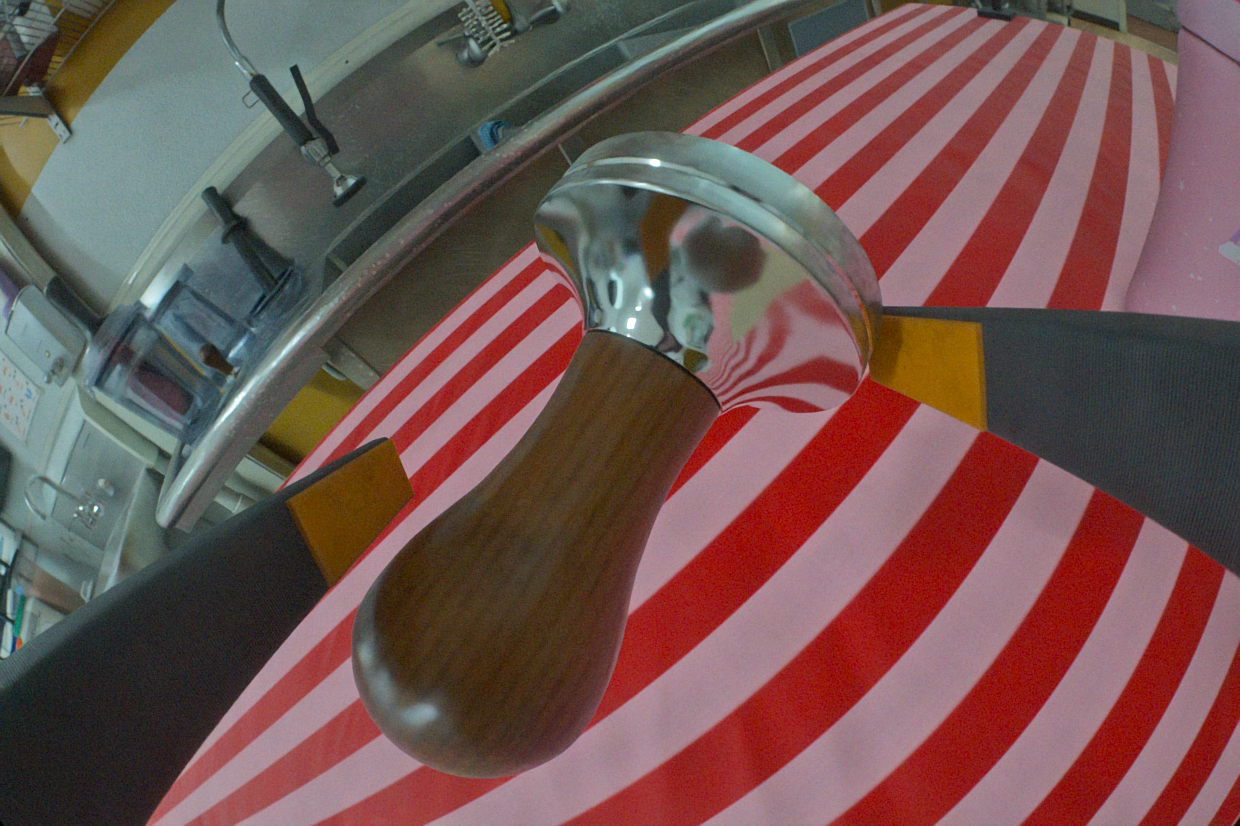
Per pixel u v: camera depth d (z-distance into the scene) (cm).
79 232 44.8
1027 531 12.3
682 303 5.4
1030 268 17.8
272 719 21.5
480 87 79.4
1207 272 6.6
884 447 17.3
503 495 5.4
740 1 89.5
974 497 14.2
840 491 17.2
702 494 20.0
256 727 21.5
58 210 38.4
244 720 22.4
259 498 92.0
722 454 20.7
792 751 12.0
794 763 11.7
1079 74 23.6
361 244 80.7
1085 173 18.4
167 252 61.2
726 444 20.9
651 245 5.1
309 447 104.5
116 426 64.6
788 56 61.9
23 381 42.8
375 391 39.8
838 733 11.7
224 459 45.3
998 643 10.7
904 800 9.0
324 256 78.0
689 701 14.7
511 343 33.6
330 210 76.3
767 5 50.0
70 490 56.1
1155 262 9.8
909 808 8.7
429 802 15.0
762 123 38.7
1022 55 29.4
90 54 26.9
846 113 34.1
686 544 18.9
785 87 42.5
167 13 35.3
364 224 79.0
